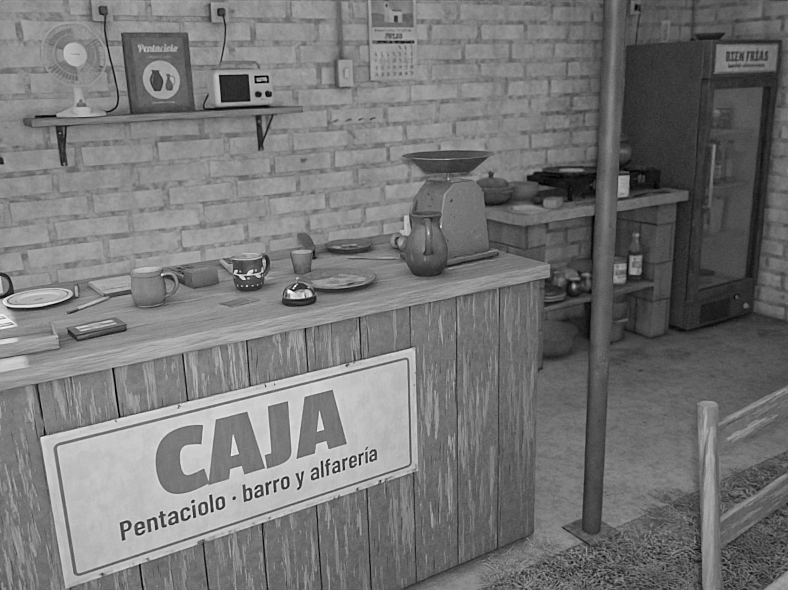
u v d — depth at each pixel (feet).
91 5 9.516
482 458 7.484
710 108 13.093
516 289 7.242
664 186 14.065
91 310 6.261
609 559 7.701
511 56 13.153
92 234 10.181
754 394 11.535
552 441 10.263
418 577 7.378
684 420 10.755
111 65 9.725
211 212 10.967
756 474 9.273
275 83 11.056
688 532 8.171
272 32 10.870
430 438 7.081
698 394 11.595
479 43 12.748
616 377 12.331
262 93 10.535
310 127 11.487
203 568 6.128
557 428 10.632
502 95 13.222
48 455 5.282
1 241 9.633
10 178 9.534
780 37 13.865
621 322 13.812
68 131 9.760
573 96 14.079
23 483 5.253
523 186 12.953
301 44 11.142
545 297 12.628
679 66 13.378
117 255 10.412
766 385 11.845
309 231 11.858
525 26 13.170
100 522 5.578
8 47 9.224
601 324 7.520
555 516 8.531
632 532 8.201
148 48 9.792
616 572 7.557
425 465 7.120
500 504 7.755
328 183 11.844
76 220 10.044
